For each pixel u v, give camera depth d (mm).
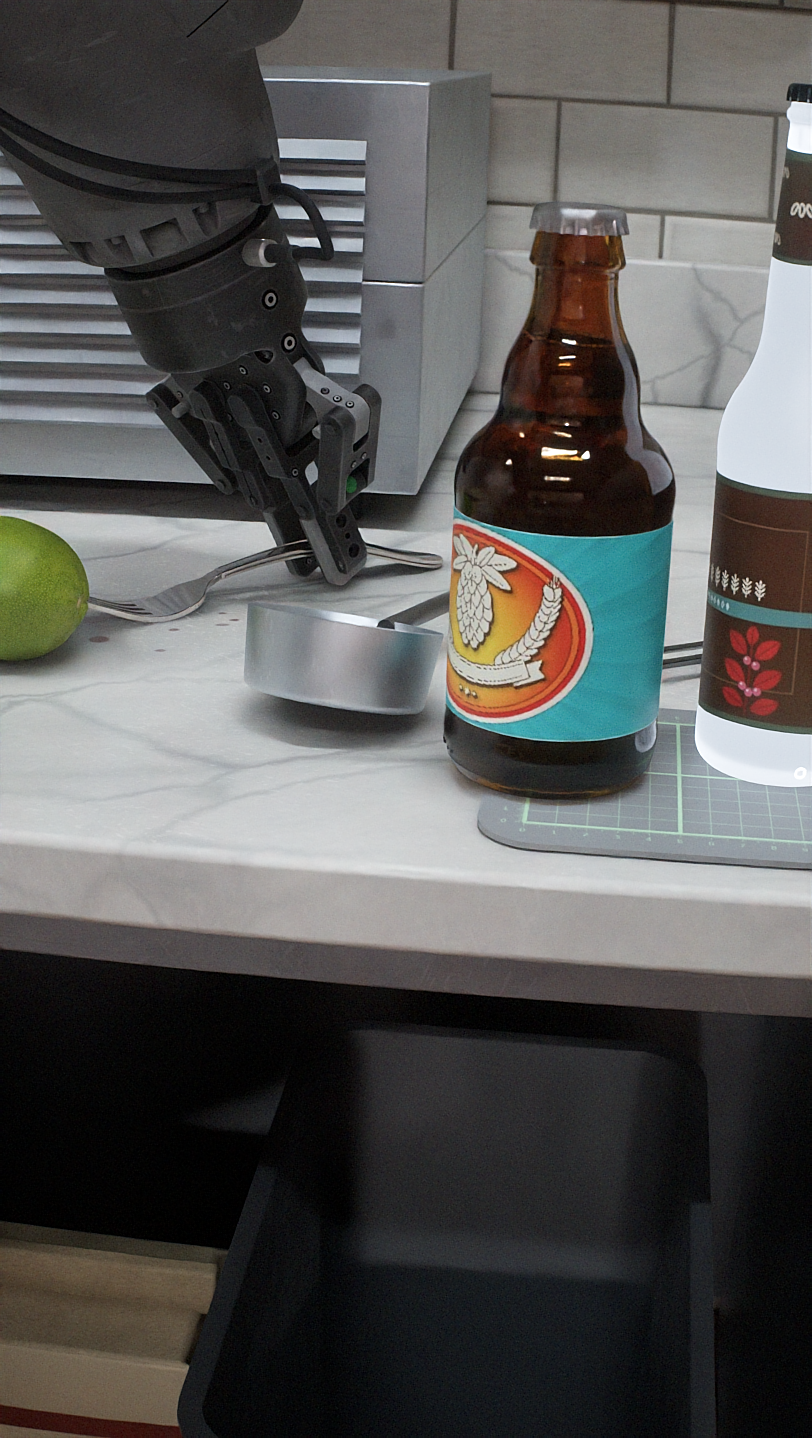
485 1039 1149
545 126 1276
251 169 707
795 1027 1202
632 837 598
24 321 925
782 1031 1276
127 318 761
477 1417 1244
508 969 641
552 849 591
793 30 1233
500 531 595
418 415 923
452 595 625
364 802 625
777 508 606
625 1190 1171
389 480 935
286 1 665
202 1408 815
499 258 1270
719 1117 1449
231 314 744
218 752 662
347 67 1203
